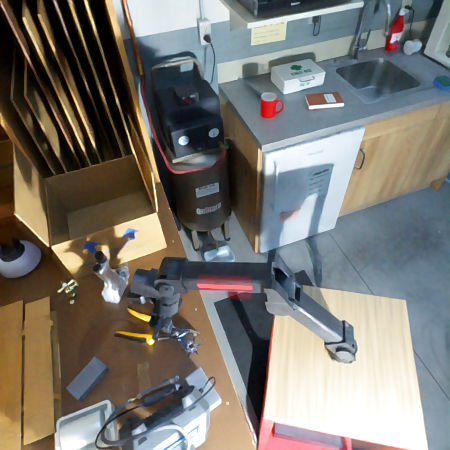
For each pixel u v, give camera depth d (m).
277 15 1.396
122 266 1.119
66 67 1.149
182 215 2.079
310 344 0.985
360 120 1.658
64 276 1.146
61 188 1.235
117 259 1.150
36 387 0.892
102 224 1.282
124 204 1.344
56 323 1.031
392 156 2.040
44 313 1.025
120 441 0.680
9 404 0.868
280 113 1.701
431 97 1.752
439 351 1.827
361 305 1.057
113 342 0.997
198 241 2.344
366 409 0.875
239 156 1.934
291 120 1.660
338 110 1.703
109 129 1.624
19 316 1.021
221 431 0.846
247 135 1.694
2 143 1.162
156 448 0.719
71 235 1.252
